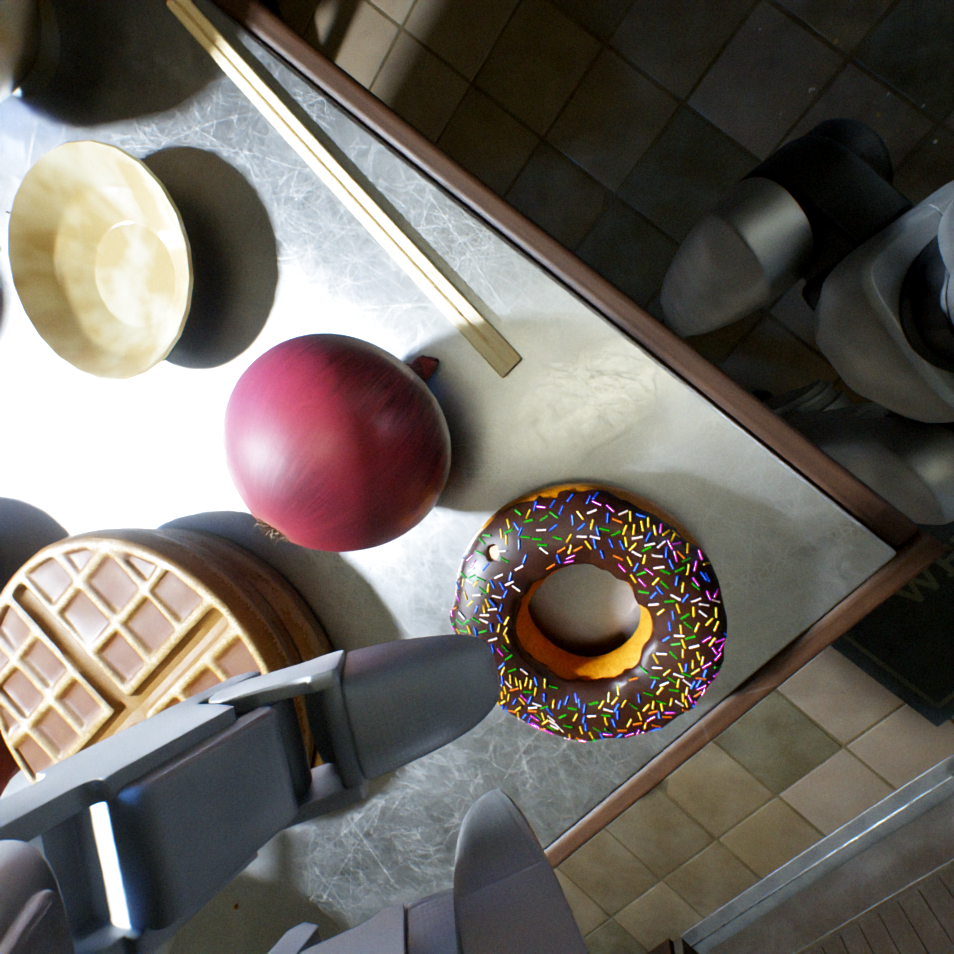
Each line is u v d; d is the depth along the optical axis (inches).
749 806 45.84
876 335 11.83
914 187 34.63
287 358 5.52
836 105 34.77
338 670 3.71
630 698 6.91
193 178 8.22
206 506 9.41
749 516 7.18
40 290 8.52
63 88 8.46
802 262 14.00
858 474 16.09
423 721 3.71
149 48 7.97
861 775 42.96
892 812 42.80
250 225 8.14
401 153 7.47
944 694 40.03
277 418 5.25
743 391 6.95
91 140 7.53
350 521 5.71
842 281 12.00
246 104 7.77
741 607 7.44
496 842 3.04
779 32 34.77
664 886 49.47
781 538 7.13
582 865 51.26
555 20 37.76
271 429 5.27
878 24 33.58
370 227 7.50
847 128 13.18
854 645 40.90
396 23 40.47
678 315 20.11
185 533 9.09
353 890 10.36
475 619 7.11
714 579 6.37
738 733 44.79
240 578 8.40
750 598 7.39
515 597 6.95
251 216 8.10
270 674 3.93
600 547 6.49
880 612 39.97
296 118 7.47
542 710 7.24
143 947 2.64
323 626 9.29
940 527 37.89
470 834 3.24
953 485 13.73
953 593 38.53
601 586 7.89
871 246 11.46
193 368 8.91
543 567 6.72
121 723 9.09
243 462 5.49
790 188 13.15
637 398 7.24
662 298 21.01
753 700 7.70
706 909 48.83
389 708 3.64
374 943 3.78
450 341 7.72
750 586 7.36
